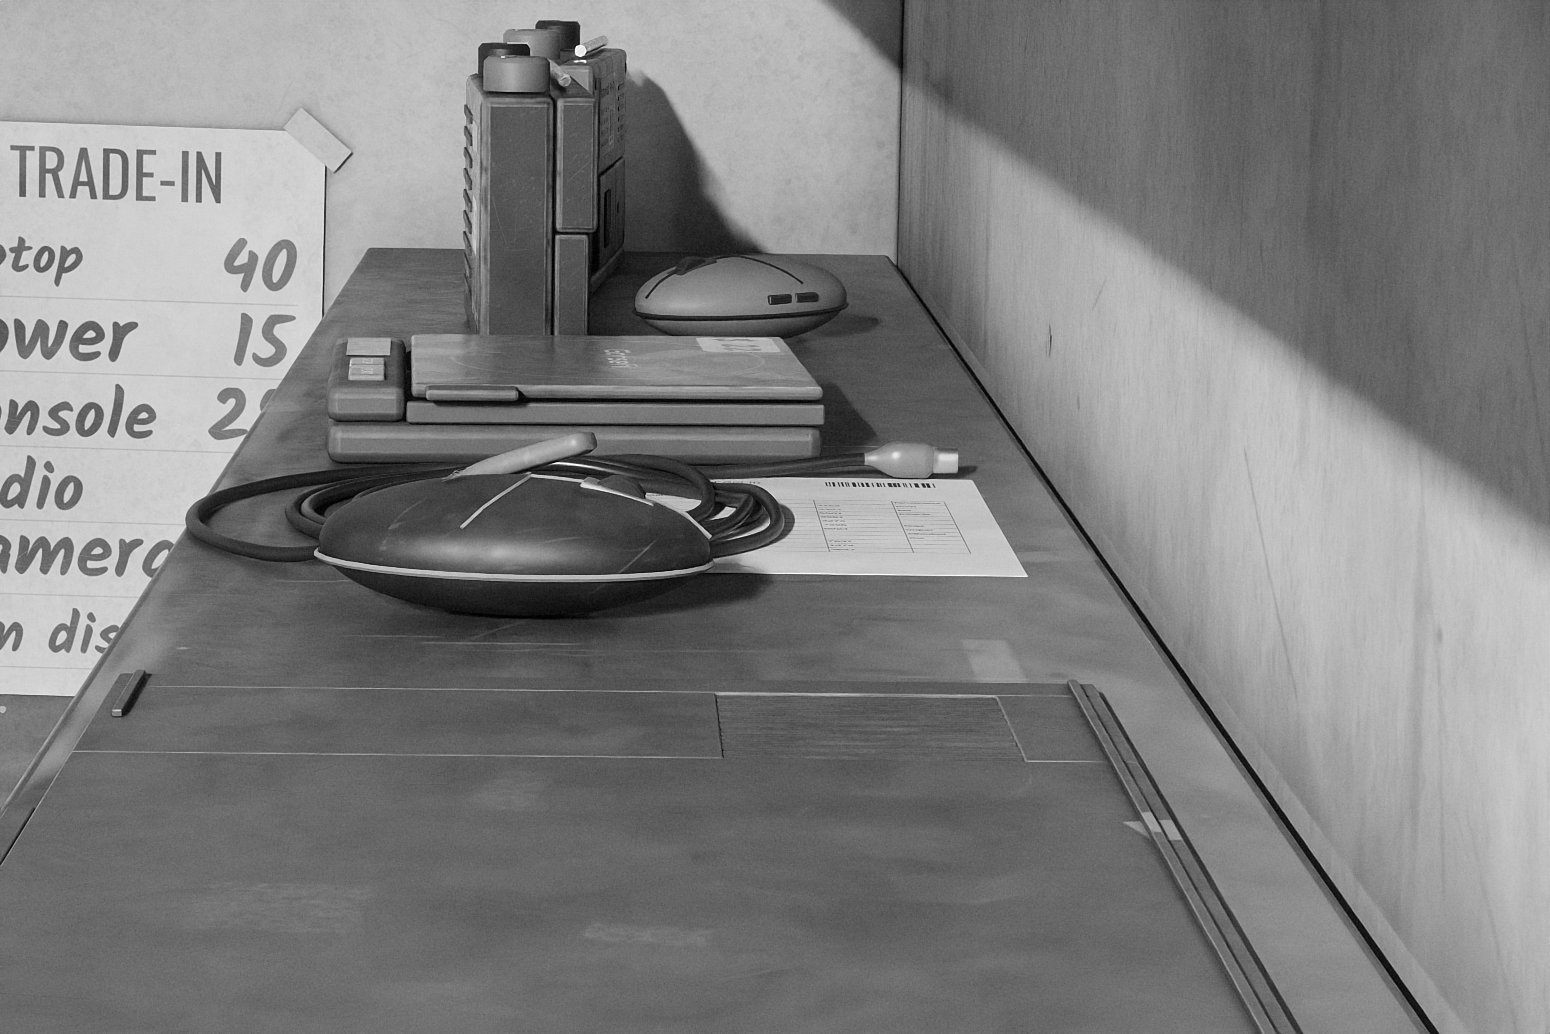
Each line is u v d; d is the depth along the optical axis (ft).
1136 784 2.785
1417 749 2.402
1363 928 2.565
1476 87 2.260
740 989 2.257
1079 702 3.033
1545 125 2.092
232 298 6.778
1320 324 2.748
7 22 6.704
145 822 2.621
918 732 2.943
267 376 6.801
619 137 6.383
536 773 2.784
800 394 4.304
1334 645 2.680
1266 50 2.991
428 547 3.358
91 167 6.735
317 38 6.727
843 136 6.785
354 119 6.750
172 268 6.767
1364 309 2.588
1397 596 2.468
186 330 6.784
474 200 5.295
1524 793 2.120
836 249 6.814
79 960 2.290
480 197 5.116
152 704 2.987
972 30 5.457
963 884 2.500
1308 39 2.810
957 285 5.644
